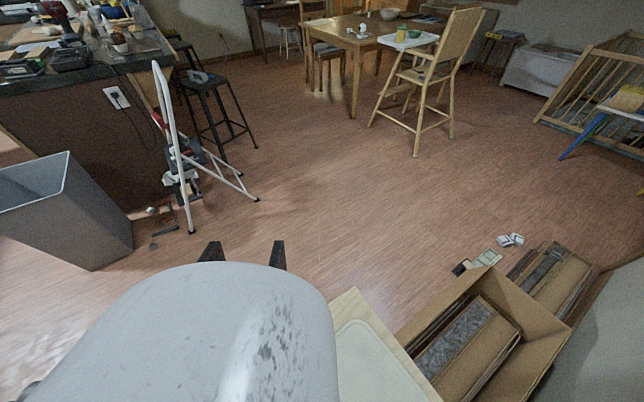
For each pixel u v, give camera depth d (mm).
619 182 1815
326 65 3766
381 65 3725
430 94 2959
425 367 930
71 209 1088
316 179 1895
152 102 1372
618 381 661
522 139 2239
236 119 2596
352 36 2075
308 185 1848
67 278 1346
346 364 320
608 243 1447
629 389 615
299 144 2241
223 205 1716
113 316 57
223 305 56
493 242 1465
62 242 1164
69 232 1151
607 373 713
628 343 750
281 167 2007
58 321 1188
